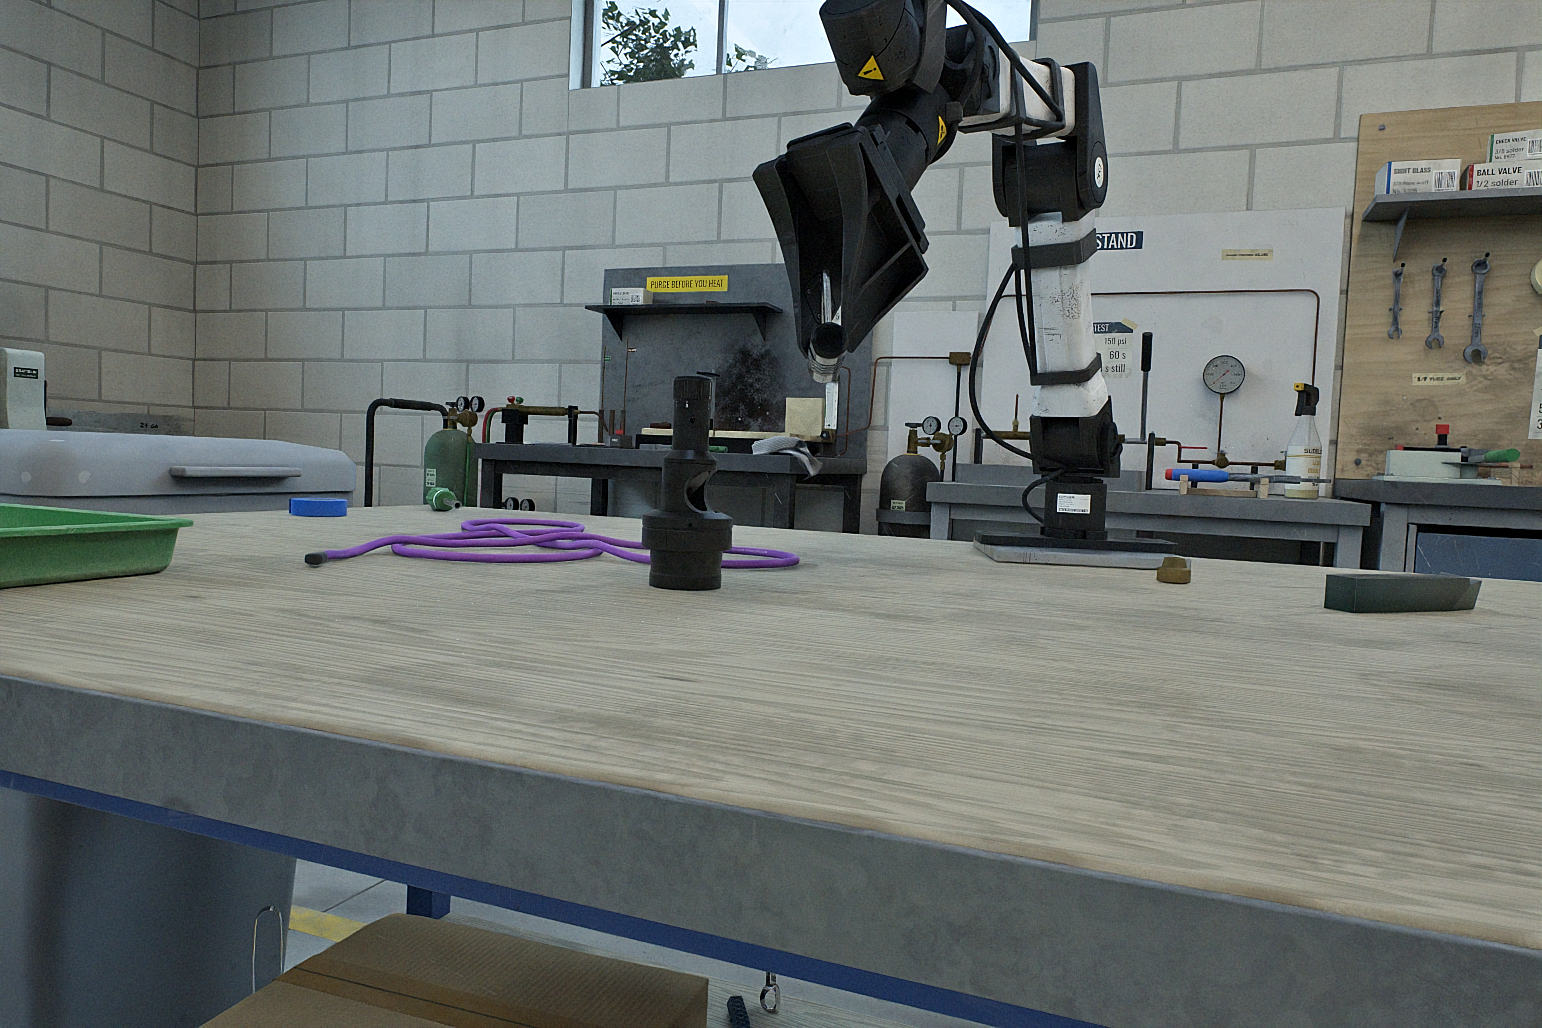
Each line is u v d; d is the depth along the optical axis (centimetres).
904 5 63.2
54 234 371.5
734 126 334.0
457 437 342.4
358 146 391.4
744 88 332.4
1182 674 47.3
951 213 309.0
